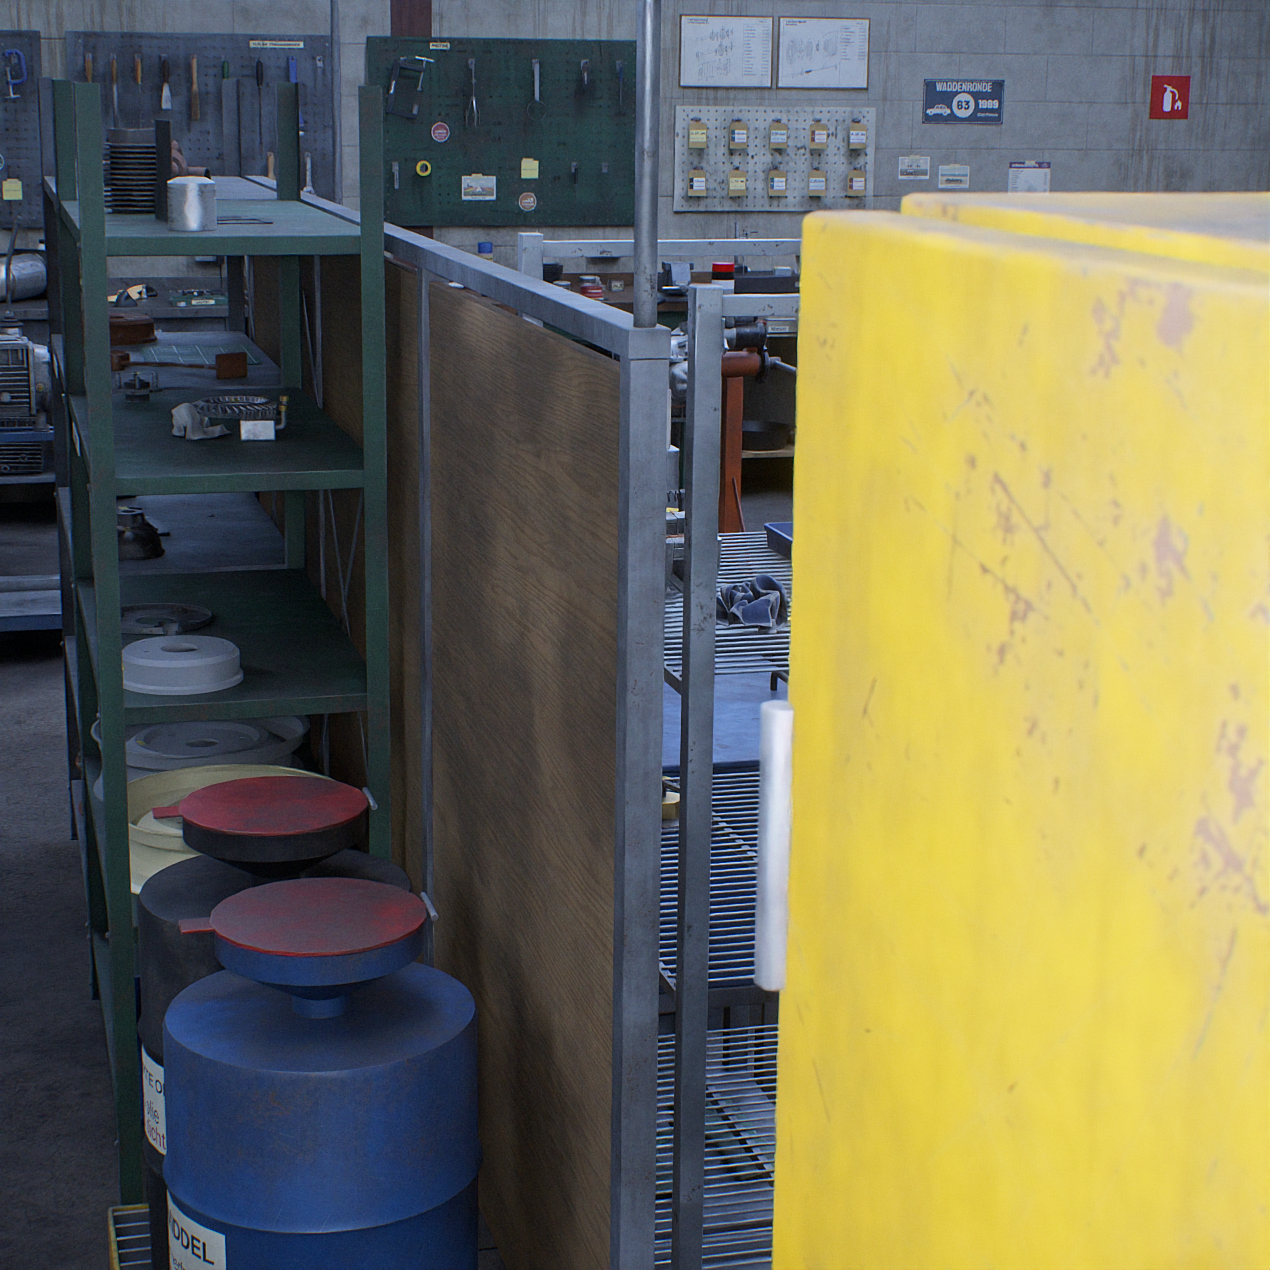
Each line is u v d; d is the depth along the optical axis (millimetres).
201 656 3735
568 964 2722
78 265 4421
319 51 9980
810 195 10661
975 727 358
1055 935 334
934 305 366
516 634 2906
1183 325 290
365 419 3622
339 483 3638
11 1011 4651
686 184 10533
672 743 3426
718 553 2758
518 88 10237
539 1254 2958
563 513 2634
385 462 3646
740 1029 3346
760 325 7951
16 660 7405
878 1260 411
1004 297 340
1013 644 343
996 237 359
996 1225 360
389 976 2949
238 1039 2752
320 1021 2804
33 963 4902
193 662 3710
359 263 3965
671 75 10422
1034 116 10916
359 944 2718
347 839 3187
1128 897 312
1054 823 333
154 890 3249
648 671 2371
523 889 2941
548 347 2664
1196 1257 299
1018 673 342
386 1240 2737
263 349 5398
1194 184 11208
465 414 3148
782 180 10611
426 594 3463
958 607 362
